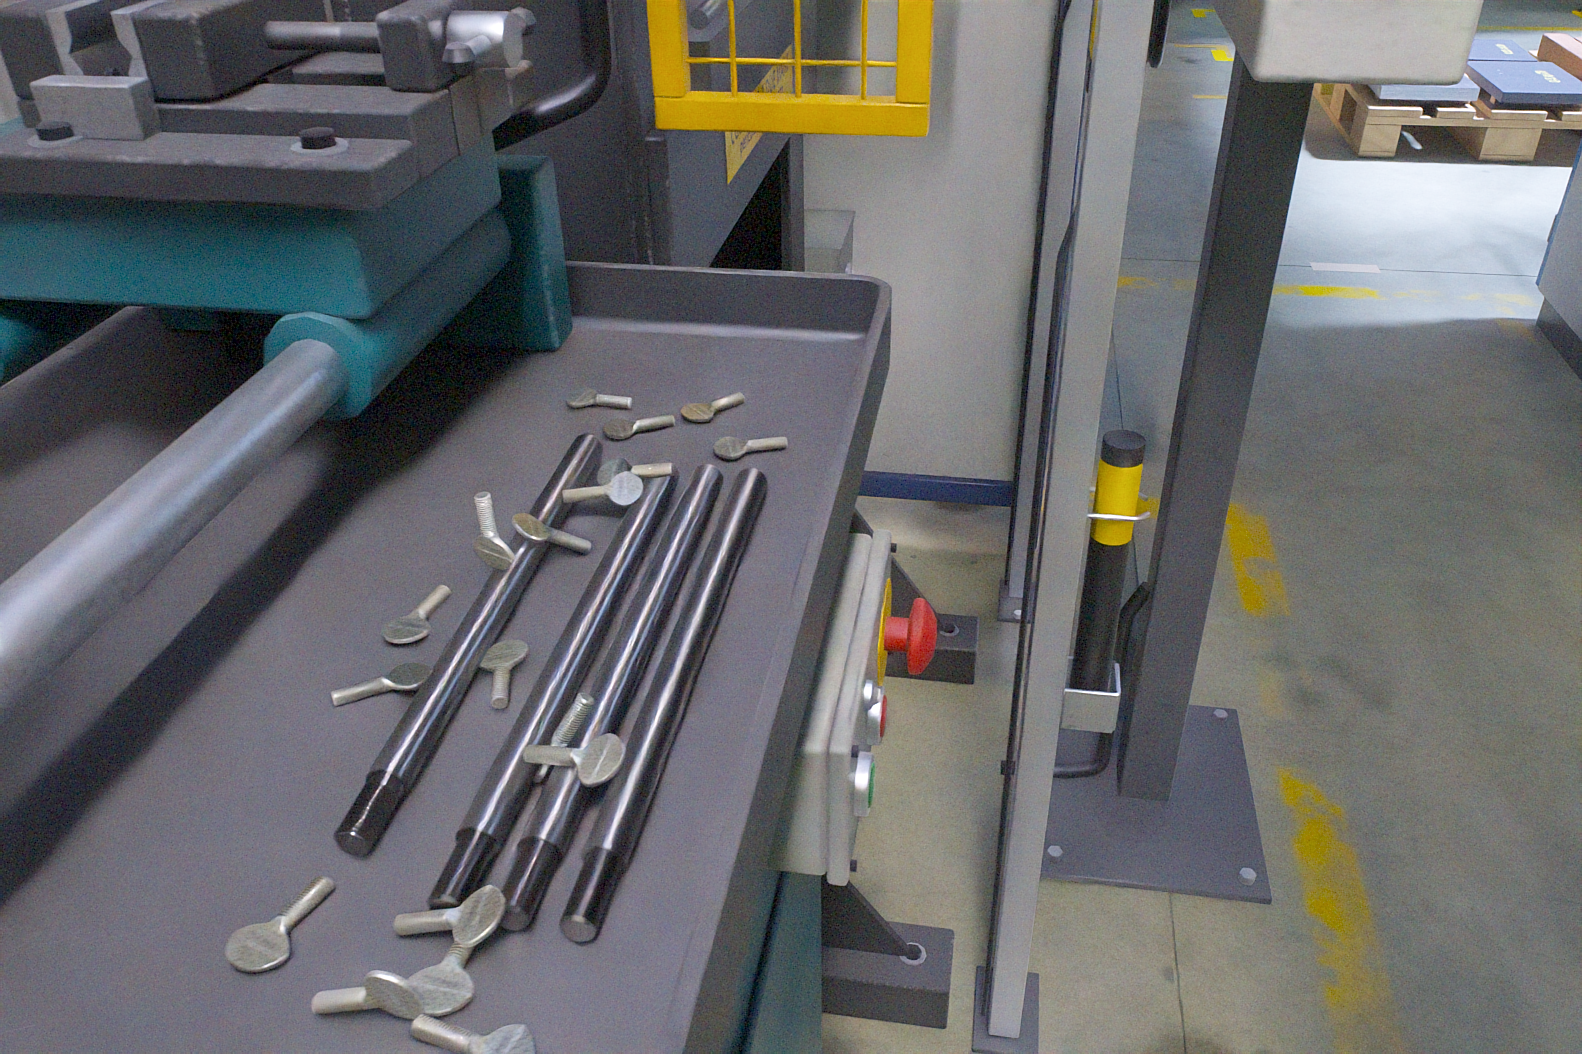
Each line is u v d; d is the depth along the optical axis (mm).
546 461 589
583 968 348
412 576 511
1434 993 1280
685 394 645
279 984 346
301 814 400
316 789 409
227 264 499
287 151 471
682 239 870
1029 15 1558
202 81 486
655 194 830
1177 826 1465
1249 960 1318
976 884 1411
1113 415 2348
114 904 371
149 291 512
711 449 596
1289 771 1552
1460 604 1833
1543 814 1483
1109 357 2560
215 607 496
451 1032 325
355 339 503
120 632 483
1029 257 1723
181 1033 333
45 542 538
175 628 485
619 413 629
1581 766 1549
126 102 478
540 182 643
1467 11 770
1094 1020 1261
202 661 467
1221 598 1857
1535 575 1890
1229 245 1129
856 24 1599
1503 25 5137
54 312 565
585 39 613
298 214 481
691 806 400
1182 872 1407
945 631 1699
